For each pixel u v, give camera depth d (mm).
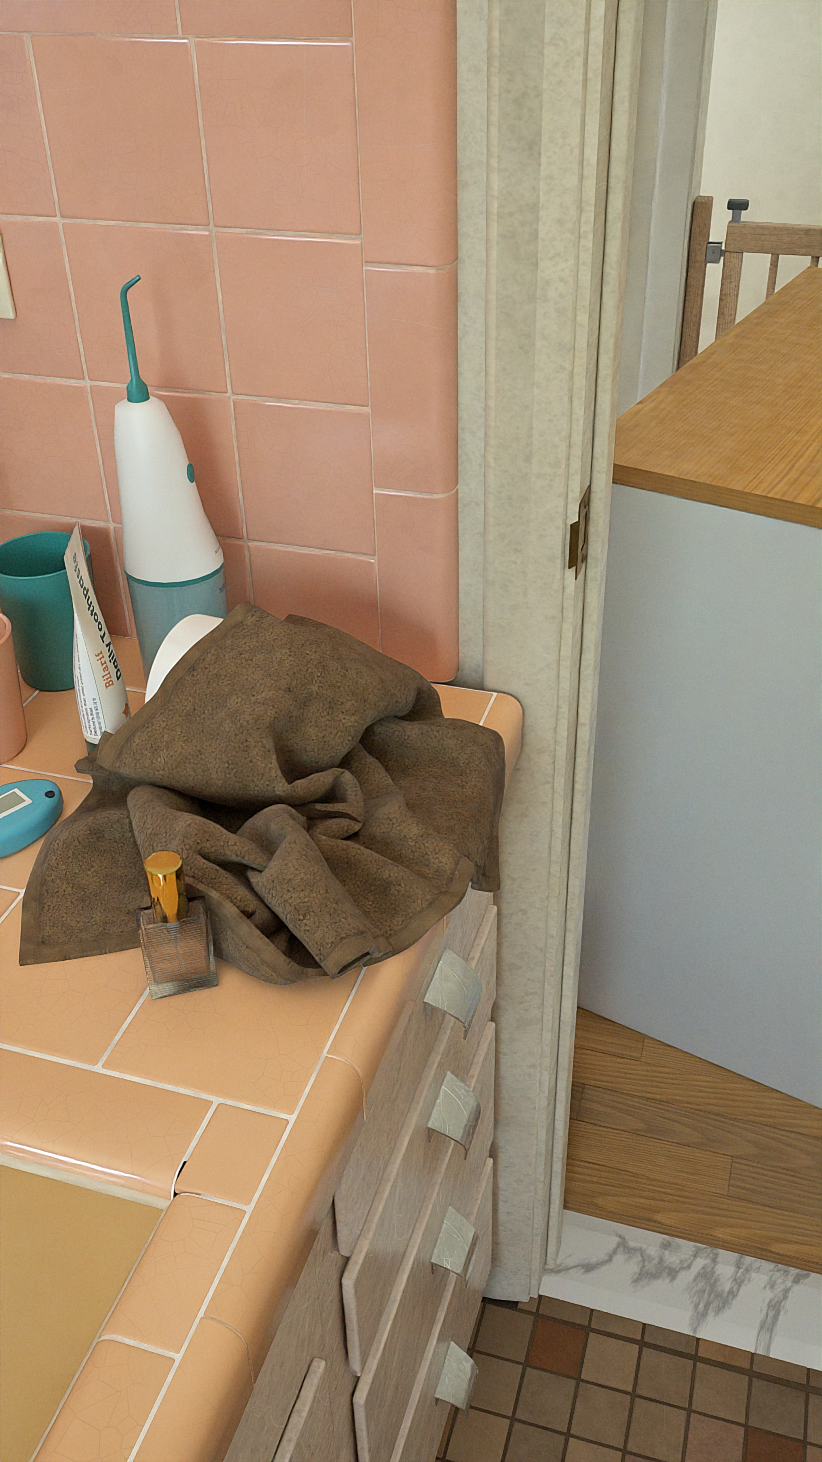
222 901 714
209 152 811
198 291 866
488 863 894
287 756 810
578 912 1148
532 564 911
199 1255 594
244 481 936
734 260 2175
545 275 799
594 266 808
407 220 797
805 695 1333
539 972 1134
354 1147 736
